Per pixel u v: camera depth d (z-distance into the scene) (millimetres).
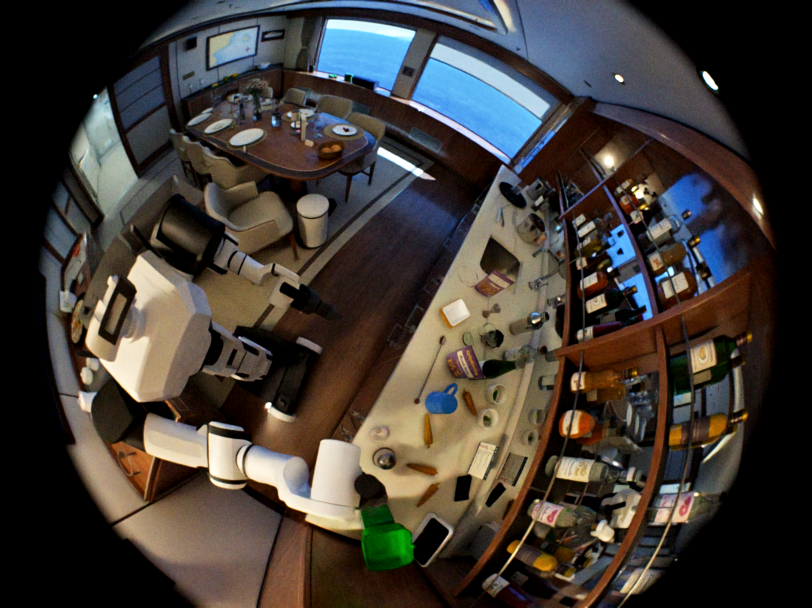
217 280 1389
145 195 1148
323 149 1229
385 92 2326
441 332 889
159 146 1140
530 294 1185
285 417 1121
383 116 2583
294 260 1709
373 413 686
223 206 1055
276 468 226
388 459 581
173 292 218
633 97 275
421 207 2454
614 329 518
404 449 667
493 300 1055
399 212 2304
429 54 1643
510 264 1377
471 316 971
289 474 230
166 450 146
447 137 2521
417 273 2081
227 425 271
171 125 1095
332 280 1768
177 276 236
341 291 1762
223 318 1322
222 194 994
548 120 1756
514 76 1507
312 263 1758
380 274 1943
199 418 716
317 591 140
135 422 112
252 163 1065
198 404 824
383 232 2127
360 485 209
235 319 1362
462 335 918
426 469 637
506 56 1244
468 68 1670
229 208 1133
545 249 970
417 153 2950
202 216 270
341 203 2093
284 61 1963
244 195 1169
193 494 424
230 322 1337
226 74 1269
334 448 249
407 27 1304
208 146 1218
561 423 502
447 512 598
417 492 610
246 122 1194
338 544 398
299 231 1679
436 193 2664
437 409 685
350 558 341
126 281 108
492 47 1206
